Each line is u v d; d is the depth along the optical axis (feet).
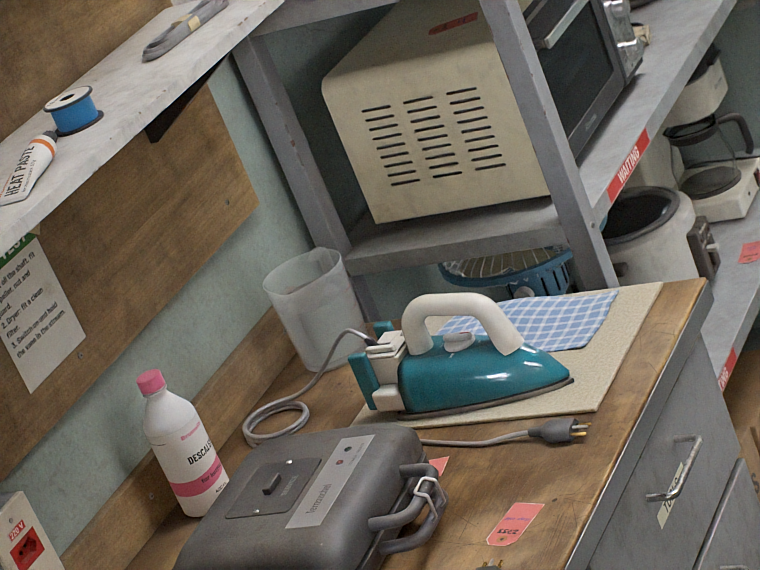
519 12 7.739
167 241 7.708
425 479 6.436
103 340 7.269
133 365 7.504
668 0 10.364
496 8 7.667
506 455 6.895
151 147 7.694
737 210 10.688
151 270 7.590
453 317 8.096
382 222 8.788
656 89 9.177
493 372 7.174
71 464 7.102
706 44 9.698
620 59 9.111
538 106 7.836
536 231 8.188
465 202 8.534
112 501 7.223
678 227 9.874
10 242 5.866
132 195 7.543
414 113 8.386
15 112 6.989
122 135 6.431
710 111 10.515
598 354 7.295
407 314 7.293
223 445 7.874
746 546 7.723
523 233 8.221
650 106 8.999
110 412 7.342
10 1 7.043
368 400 7.488
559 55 8.677
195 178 7.936
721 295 9.991
